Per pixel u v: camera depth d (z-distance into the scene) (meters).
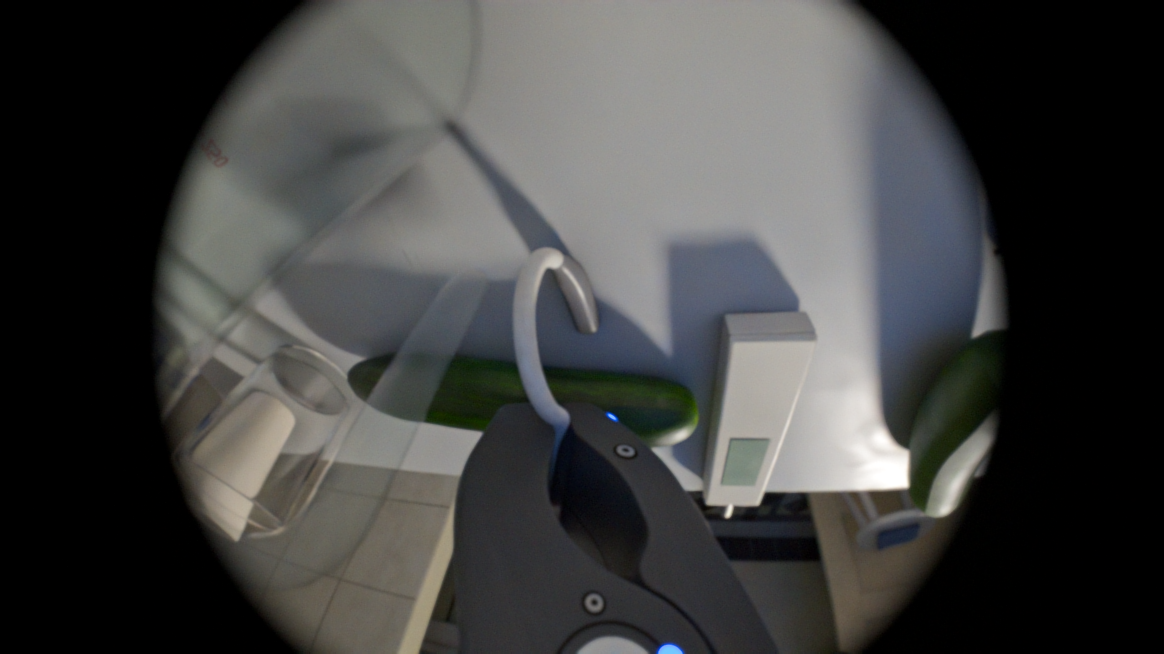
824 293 0.150
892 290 0.144
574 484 0.133
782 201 0.130
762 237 0.140
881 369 0.171
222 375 0.272
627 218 0.143
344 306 0.197
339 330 0.211
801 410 0.197
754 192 0.130
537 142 0.130
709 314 0.166
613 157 0.130
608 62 0.111
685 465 0.246
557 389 0.180
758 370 0.158
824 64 0.100
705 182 0.130
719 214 0.137
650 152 0.127
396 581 0.709
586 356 0.194
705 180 0.130
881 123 0.107
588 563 0.081
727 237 0.142
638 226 0.145
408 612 0.659
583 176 0.135
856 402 0.188
